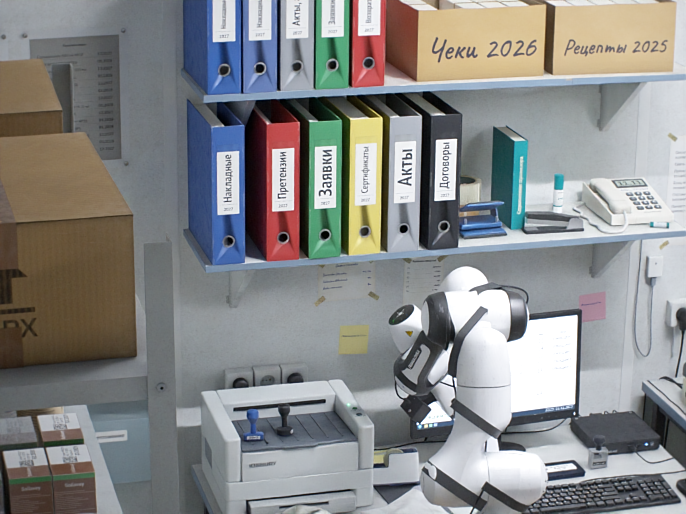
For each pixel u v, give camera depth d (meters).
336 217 3.978
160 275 1.984
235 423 4.179
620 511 4.121
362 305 4.386
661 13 4.072
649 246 4.557
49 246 2.000
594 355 4.613
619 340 4.620
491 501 3.450
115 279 2.036
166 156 4.128
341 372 4.427
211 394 4.237
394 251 4.045
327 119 4.020
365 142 3.945
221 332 4.306
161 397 2.030
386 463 4.241
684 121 4.473
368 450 4.090
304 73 3.856
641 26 4.070
